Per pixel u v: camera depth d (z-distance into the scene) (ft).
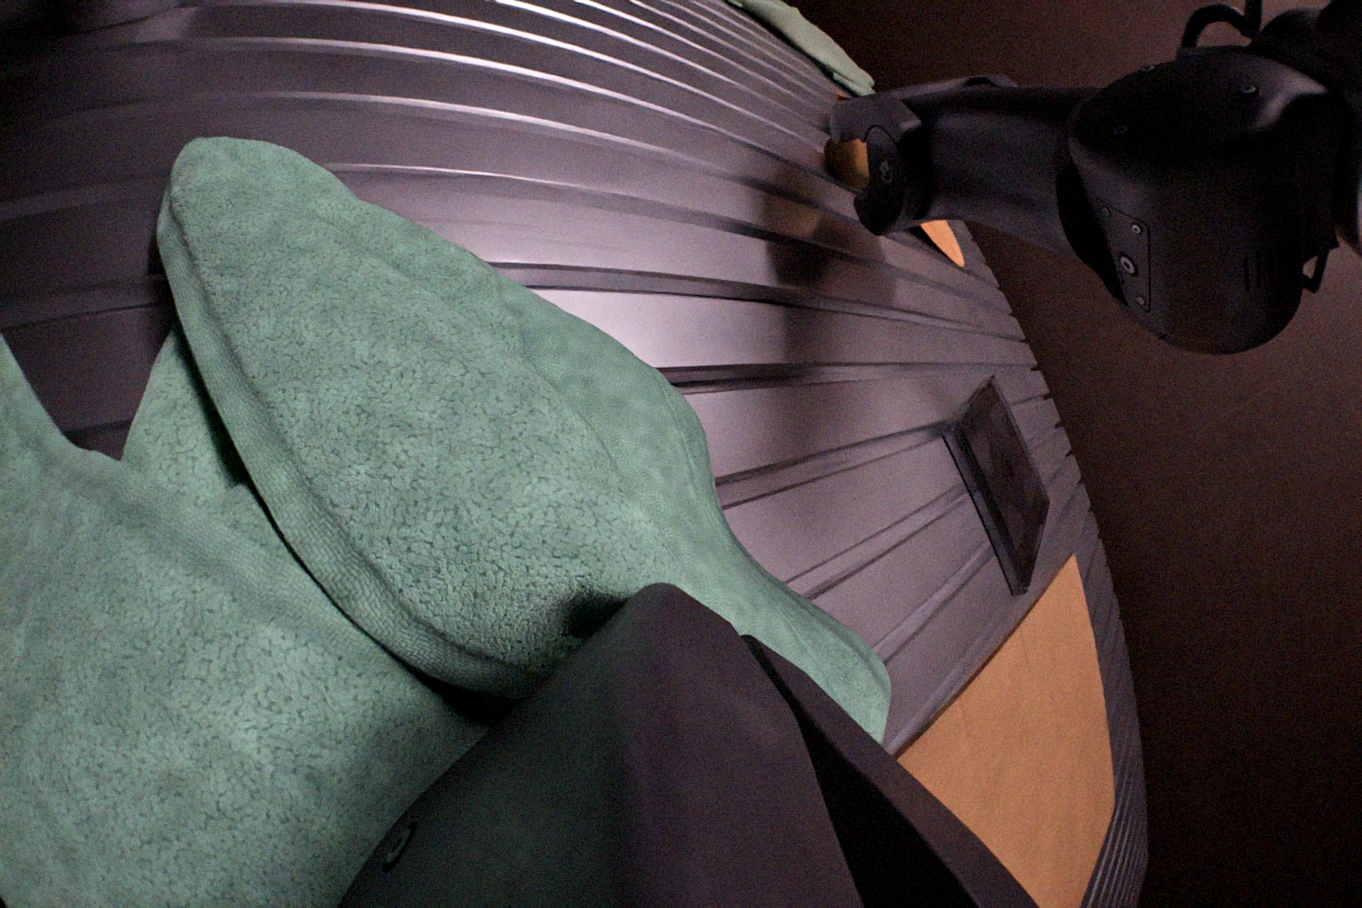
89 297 0.206
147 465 0.180
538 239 0.502
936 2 2.046
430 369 0.241
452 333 0.263
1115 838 1.051
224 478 0.215
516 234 0.487
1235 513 1.416
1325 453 1.049
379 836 0.181
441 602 0.203
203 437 0.210
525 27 0.638
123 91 0.219
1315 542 1.087
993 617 0.892
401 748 0.205
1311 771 0.899
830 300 0.852
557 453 0.254
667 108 0.777
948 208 0.654
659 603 0.187
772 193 0.912
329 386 0.214
